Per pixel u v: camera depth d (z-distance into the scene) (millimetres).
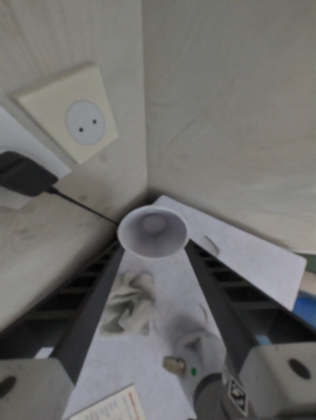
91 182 224
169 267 351
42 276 309
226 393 164
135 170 330
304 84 115
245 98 142
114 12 106
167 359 249
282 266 372
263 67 117
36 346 59
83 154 159
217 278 86
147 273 342
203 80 144
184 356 258
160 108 196
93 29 102
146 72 161
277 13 92
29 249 211
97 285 72
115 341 288
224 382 173
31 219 175
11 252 185
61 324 56
